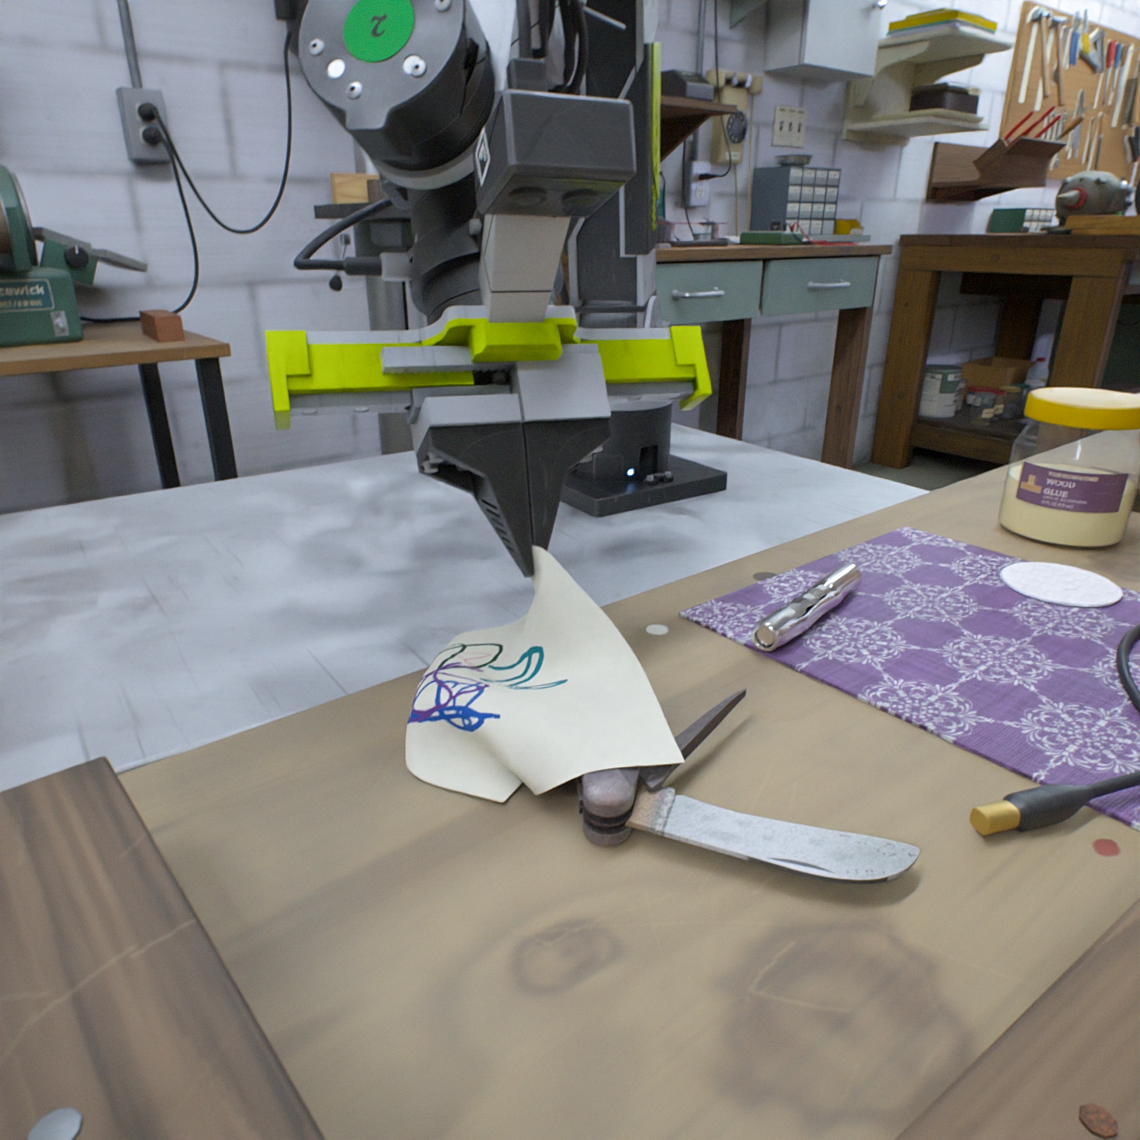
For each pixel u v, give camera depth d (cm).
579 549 58.9
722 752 30.9
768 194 256.5
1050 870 25.2
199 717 38.7
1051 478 49.2
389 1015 20.6
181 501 69.4
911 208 317.6
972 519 55.6
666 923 23.3
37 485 163.8
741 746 31.2
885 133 288.6
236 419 183.9
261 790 28.8
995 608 42.1
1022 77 333.5
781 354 295.5
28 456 161.4
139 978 17.1
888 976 21.6
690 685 35.4
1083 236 269.3
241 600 50.9
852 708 33.7
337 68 28.1
